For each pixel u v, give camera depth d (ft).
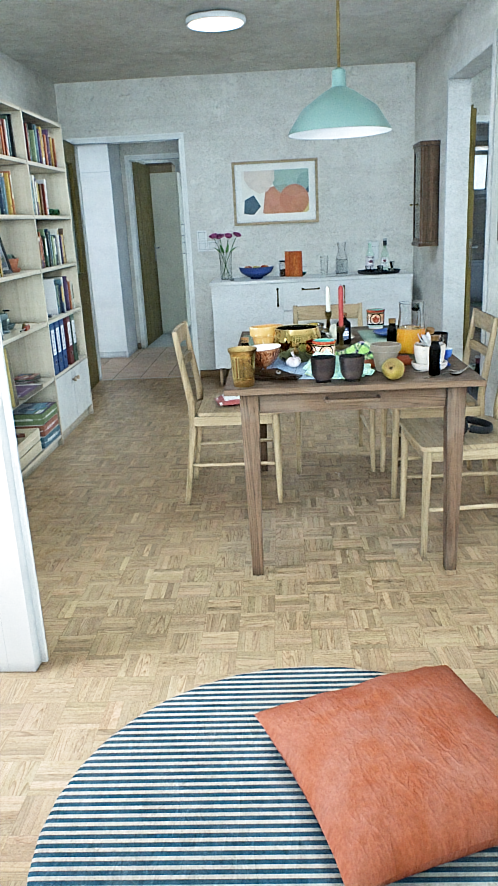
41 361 14.829
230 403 11.519
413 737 5.473
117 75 18.628
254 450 8.745
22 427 14.131
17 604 7.236
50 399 15.051
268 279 19.305
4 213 12.852
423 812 4.907
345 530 10.478
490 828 4.937
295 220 19.970
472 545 9.809
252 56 17.252
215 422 11.304
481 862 5.022
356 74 18.956
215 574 9.366
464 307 17.656
